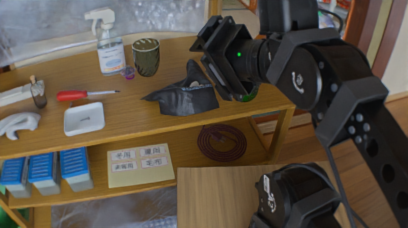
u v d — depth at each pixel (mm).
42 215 898
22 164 712
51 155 747
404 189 150
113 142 935
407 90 1997
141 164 870
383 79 1725
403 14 1271
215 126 1012
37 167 709
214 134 958
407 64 1720
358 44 1333
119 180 820
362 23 1253
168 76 817
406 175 149
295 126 1685
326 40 270
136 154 900
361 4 1214
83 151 770
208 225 461
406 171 151
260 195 364
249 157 910
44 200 735
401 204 164
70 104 703
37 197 738
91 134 635
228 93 406
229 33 349
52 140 612
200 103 693
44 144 600
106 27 714
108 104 717
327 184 318
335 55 218
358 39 1320
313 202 289
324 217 288
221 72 361
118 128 654
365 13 1206
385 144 170
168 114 691
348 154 1515
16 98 708
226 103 735
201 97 695
